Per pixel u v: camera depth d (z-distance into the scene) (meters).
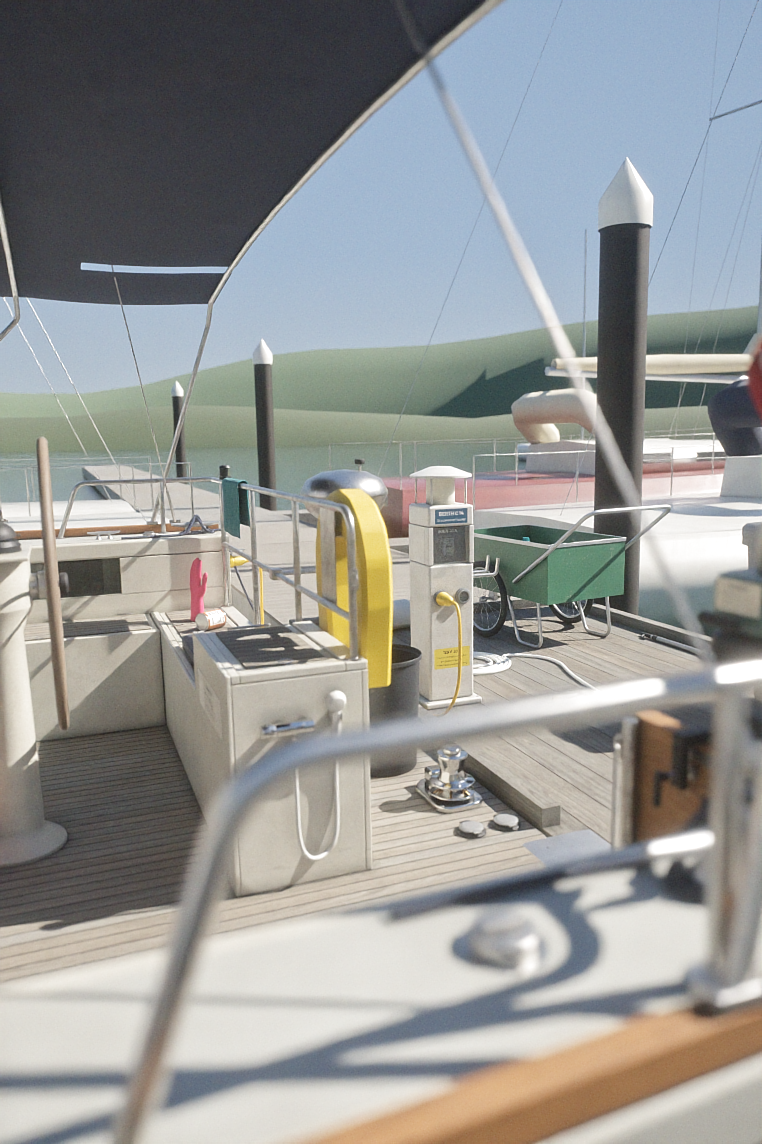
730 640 1.336
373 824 2.886
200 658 2.758
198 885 0.538
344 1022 0.712
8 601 2.579
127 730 3.871
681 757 1.377
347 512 2.448
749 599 1.293
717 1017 0.646
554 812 2.842
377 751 0.571
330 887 2.487
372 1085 0.642
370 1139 0.540
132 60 1.786
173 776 3.331
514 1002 0.733
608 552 5.211
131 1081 0.544
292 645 2.676
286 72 1.862
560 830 2.817
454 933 0.836
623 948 0.807
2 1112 0.623
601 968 0.777
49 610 2.280
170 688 3.661
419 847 2.719
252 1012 0.727
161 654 3.885
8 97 2.016
